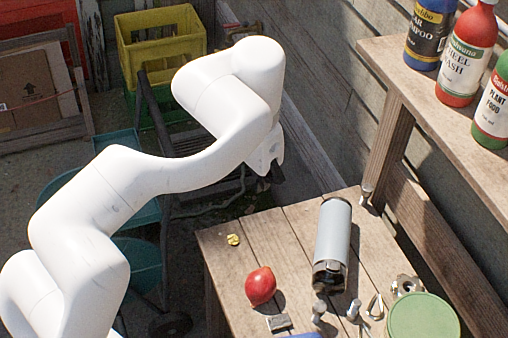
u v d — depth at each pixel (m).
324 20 1.615
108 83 2.911
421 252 1.246
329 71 1.662
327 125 1.777
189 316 1.887
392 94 1.157
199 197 2.387
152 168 0.609
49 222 0.590
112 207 0.607
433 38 0.909
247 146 0.637
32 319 0.631
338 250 1.151
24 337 0.690
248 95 0.638
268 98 0.710
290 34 1.876
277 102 0.736
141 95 1.654
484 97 0.796
